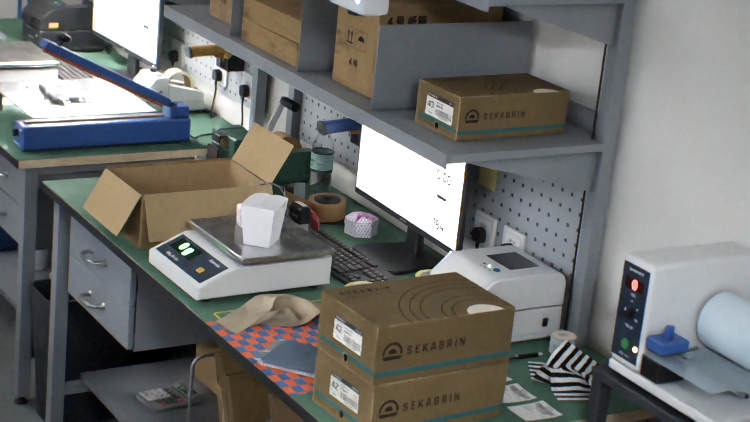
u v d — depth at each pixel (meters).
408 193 4.293
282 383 3.547
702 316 3.335
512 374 3.713
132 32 5.763
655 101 3.676
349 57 3.992
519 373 3.722
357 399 3.336
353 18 3.961
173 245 4.109
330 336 3.397
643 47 3.696
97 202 4.347
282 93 5.180
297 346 3.711
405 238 4.527
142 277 4.129
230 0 4.537
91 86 5.400
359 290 3.422
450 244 4.128
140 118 5.110
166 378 4.951
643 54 3.698
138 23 5.716
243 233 4.022
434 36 3.850
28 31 6.185
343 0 3.535
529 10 3.537
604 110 3.731
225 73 5.415
